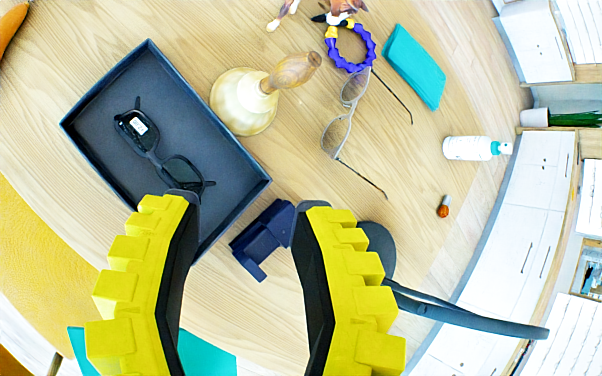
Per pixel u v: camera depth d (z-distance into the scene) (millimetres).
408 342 1695
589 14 1120
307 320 82
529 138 2034
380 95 418
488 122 1929
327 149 357
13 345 651
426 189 482
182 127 297
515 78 2262
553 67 1796
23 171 216
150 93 277
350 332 60
